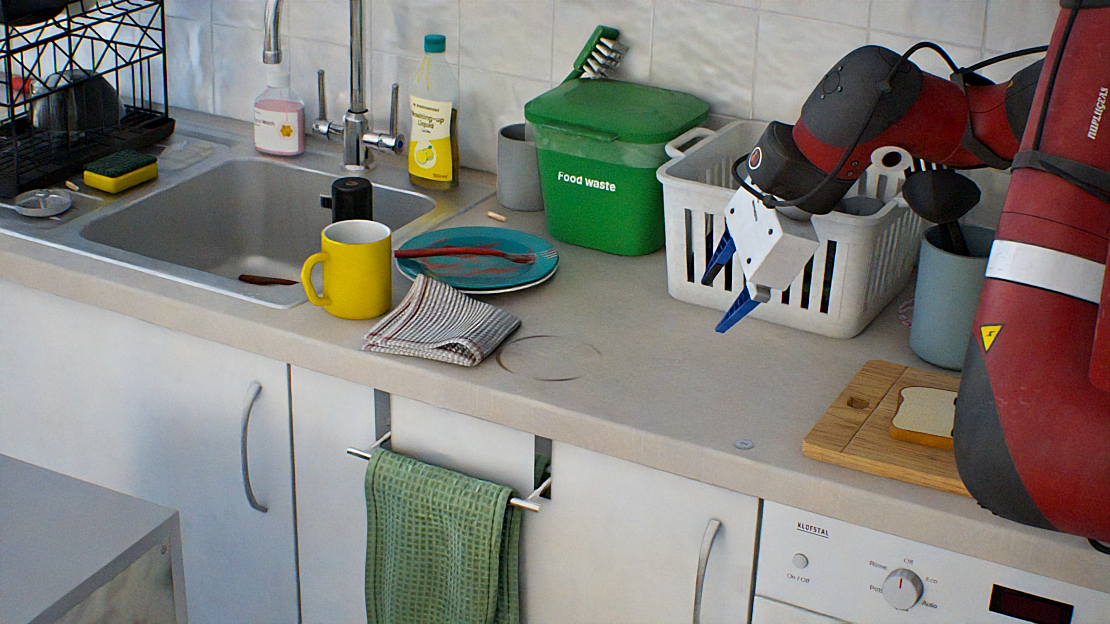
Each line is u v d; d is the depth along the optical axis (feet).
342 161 8.435
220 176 8.481
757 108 7.641
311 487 7.063
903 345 6.800
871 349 6.759
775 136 5.795
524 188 7.936
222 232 8.563
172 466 7.431
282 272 8.638
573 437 6.252
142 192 8.081
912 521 5.696
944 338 6.553
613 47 7.704
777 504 6.010
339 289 6.822
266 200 8.586
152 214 8.088
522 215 7.950
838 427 6.049
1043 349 4.383
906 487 5.783
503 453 6.517
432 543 6.593
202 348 7.097
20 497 5.898
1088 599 5.545
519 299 7.099
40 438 7.812
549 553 6.575
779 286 6.042
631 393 6.365
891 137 5.680
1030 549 5.517
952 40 7.097
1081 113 4.409
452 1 8.210
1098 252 4.397
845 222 6.571
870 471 5.857
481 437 6.542
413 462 6.549
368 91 8.625
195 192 8.335
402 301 6.920
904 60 5.579
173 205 8.209
